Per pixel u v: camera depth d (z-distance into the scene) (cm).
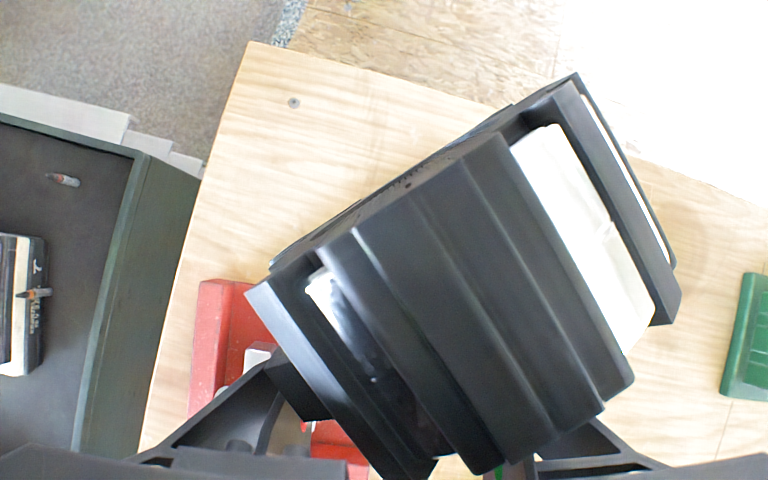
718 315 35.9
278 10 122.4
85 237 38.2
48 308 37.6
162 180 43.2
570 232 7.0
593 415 6.8
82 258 38.1
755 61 131.2
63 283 37.9
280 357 9.4
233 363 32.8
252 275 34.0
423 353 7.0
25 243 34.7
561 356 6.7
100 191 38.5
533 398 6.8
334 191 34.7
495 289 6.6
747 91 130.2
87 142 37.7
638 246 7.5
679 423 35.2
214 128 120.0
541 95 8.6
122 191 38.6
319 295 7.4
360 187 34.8
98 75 118.9
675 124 127.6
